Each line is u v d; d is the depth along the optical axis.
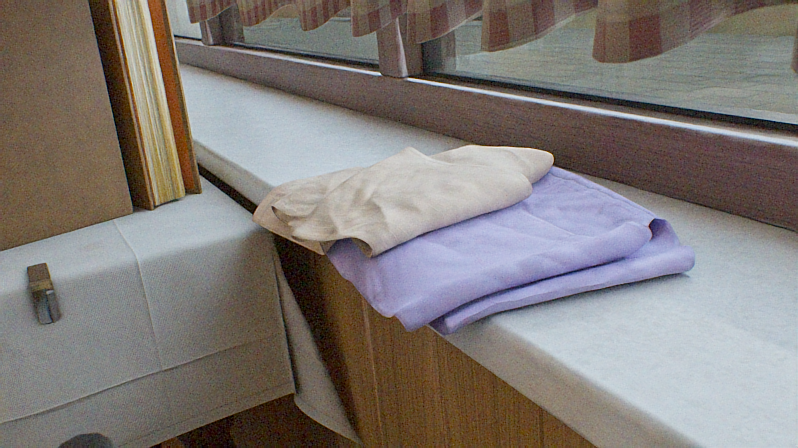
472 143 0.704
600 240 0.378
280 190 0.600
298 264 0.716
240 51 1.291
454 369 0.475
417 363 0.524
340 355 0.669
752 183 0.442
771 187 0.431
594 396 0.295
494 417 0.443
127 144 0.676
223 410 0.626
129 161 0.683
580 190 0.495
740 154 0.444
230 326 0.614
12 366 0.537
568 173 0.527
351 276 0.448
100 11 0.637
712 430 0.261
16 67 0.593
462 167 0.516
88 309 0.556
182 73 1.499
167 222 0.647
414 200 0.458
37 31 0.599
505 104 0.640
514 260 0.376
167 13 0.670
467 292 0.356
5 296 0.529
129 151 0.677
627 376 0.299
